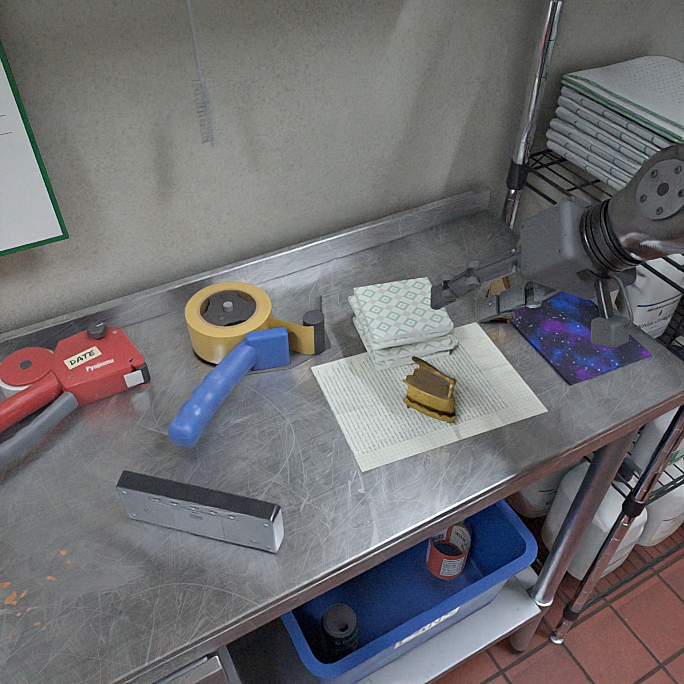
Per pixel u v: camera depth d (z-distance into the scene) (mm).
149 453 711
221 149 798
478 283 650
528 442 725
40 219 697
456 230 1030
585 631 1460
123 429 735
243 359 760
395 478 689
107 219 781
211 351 791
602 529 1231
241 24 716
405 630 1006
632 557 1591
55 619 579
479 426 740
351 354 825
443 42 860
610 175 969
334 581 632
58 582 604
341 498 671
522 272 592
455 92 922
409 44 836
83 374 745
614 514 1224
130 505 631
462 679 1385
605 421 748
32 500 667
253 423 743
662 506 1317
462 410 757
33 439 701
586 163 999
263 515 588
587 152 989
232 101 766
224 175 822
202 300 819
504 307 716
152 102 721
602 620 1478
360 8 773
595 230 547
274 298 905
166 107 732
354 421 744
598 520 1233
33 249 759
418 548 1318
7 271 760
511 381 791
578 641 1444
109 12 646
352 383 787
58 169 716
